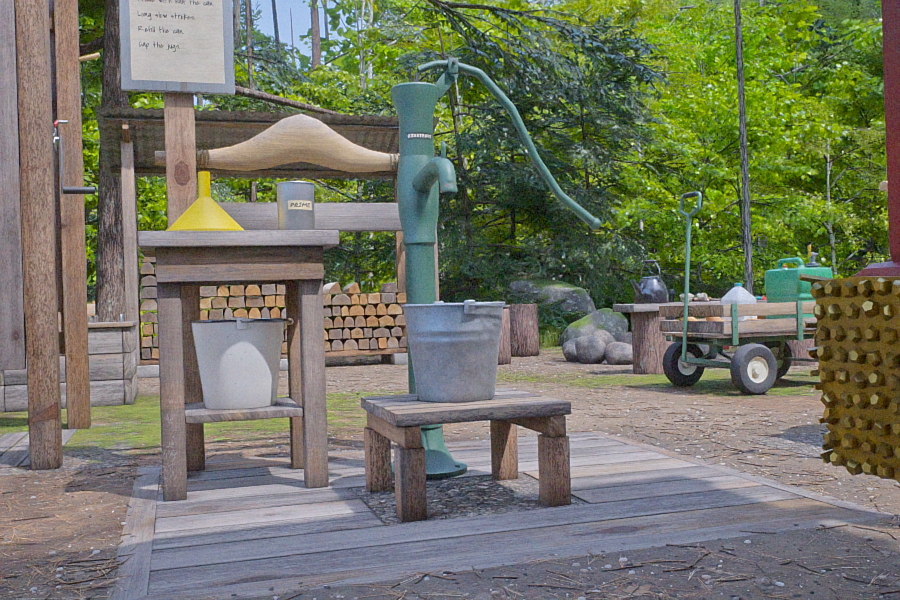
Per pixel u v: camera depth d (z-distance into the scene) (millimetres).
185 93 2690
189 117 2693
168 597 1514
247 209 2763
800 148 11586
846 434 359
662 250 11755
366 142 7266
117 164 7006
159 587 1565
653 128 12068
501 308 2226
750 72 14165
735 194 12906
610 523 1913
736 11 8815
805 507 2002
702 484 2278
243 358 2388
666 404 4016
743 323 4283
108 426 3825
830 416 365
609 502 2110
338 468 2658
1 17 2789
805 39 20929
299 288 2399
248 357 2393
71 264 3766
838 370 359
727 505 2045
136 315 6600
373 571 1625
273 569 1652
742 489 2206
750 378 4254
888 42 354
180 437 2278
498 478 2418
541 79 9854
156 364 6665
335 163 2934
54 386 2822
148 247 2243
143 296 6631
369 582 1573
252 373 2404
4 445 3337
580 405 4064
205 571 1653
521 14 8769
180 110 2685
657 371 5567
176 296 2278
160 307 2266
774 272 4748
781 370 4999
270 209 2784
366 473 2350
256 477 2556
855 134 12015
